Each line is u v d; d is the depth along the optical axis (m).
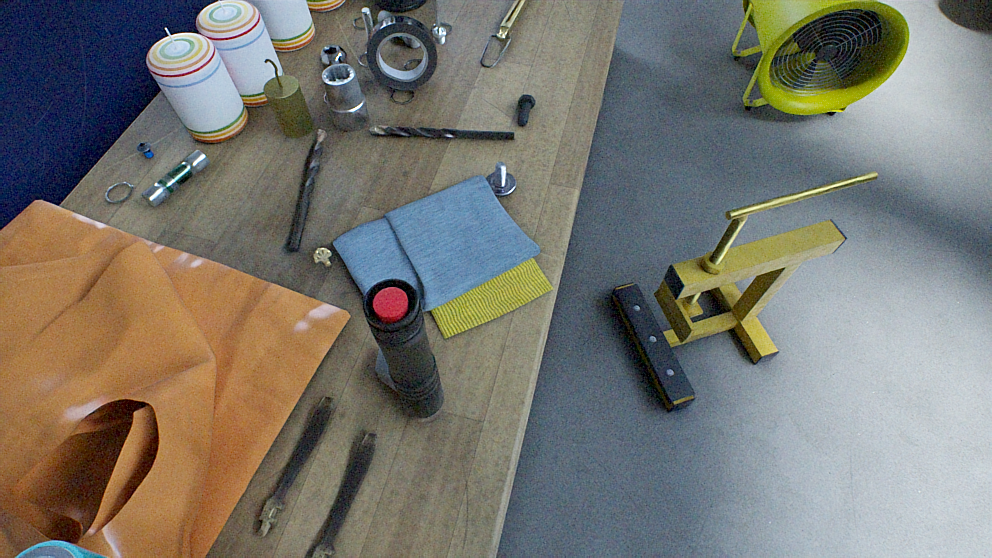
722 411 1.263
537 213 0.408
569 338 1.363
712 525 1.133
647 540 1.118
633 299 1.358
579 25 0.533
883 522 1.136
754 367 1.321
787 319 1.390
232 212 0.409
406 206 0.393
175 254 0.380
